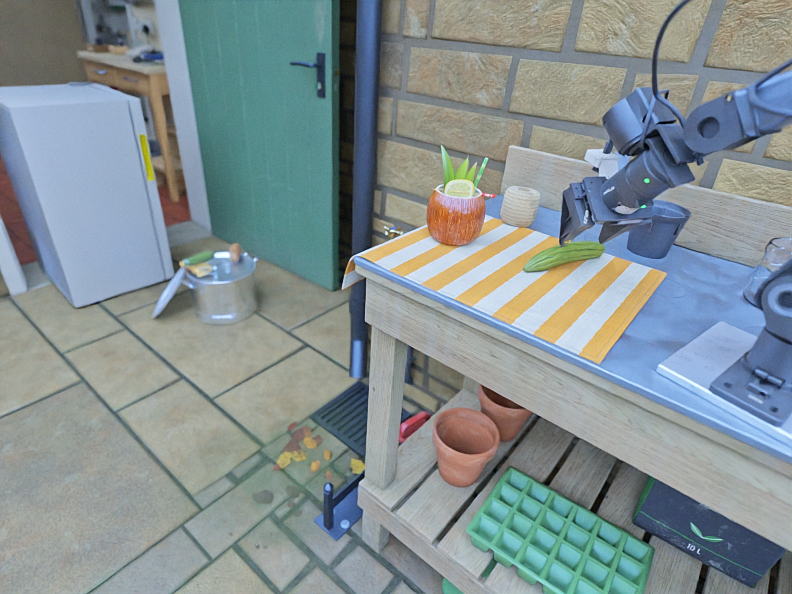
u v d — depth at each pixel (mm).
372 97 1277
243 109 2261
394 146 1367
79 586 1134
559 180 1068
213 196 2701
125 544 1228
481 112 1160
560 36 984
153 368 1816
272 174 2315
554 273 815
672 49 872
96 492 1350
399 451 1215
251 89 2175
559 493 1076
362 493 1134
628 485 1168
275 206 2396
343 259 2716
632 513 1100
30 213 2070
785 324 522
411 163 1350
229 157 2471
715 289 807
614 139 652
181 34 2386
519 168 1119
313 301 2310
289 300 2304
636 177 636
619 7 901
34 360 1816
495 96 1120
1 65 3958
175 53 2503
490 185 1214
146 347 1929
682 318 717
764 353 555
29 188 1903
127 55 3195
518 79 1070
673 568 993
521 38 1034
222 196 2646
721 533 951
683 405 548
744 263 898
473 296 729
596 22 934
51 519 1273
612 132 651
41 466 1411
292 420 1630
